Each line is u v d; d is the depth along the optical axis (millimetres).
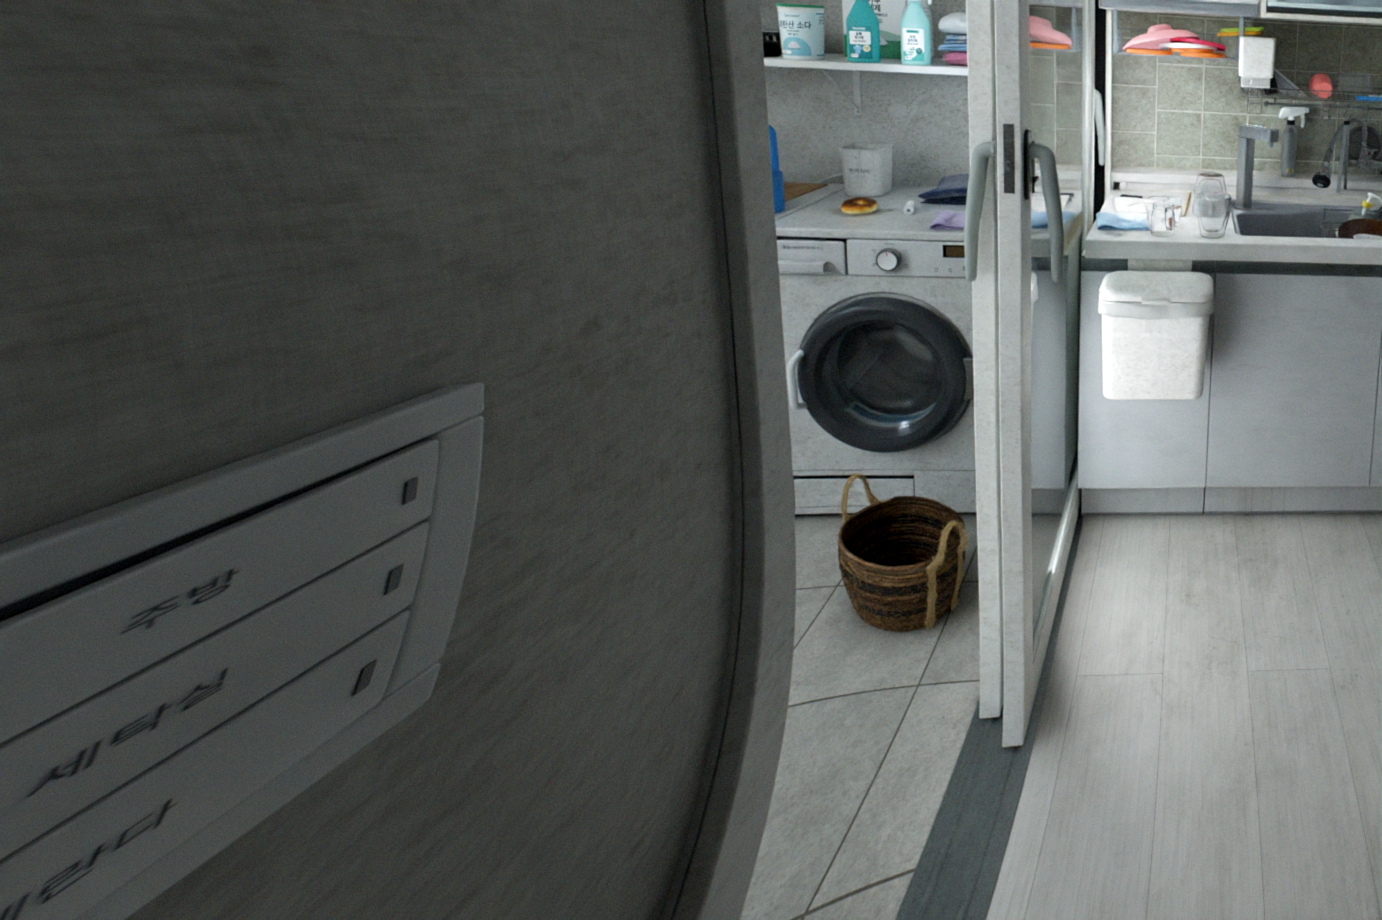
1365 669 1738
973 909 1316
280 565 307
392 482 320
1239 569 2042
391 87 315
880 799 1452
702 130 444
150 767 310
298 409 310
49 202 278
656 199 410
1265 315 2092
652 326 413
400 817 380
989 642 1531
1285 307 2093
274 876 358
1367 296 2110
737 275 466
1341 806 1442
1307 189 2653
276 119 298
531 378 359
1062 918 1299
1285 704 1636
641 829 493
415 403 324
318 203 304
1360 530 2231
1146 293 1857
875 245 2001
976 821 1407
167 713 304
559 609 398
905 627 1769
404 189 318
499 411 352
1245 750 1529
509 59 342
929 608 1759
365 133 311
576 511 390
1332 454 2193
